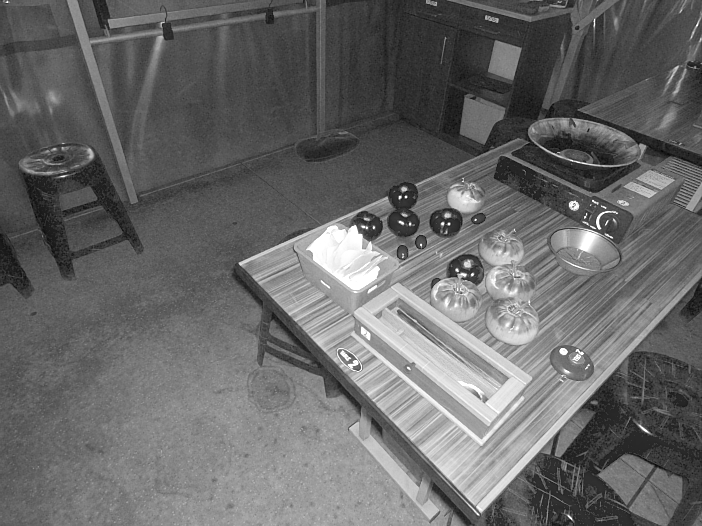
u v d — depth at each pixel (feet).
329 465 4.646
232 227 7.591
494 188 4.152
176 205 8.009
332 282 2.828
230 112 8.514
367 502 4.390
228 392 5.238
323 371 5.017
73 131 6.937
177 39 7.279
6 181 6.737
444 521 4.288
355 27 9.415
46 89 6.441
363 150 9.821
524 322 2.646
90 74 6.537
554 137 4.181
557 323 2.929
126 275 6.630
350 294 2.732
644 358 3.922
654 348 5.969
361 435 4.745
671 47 8.439
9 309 6.057
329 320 2.875
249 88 8.513
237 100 8.475
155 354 5.599
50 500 4.296
